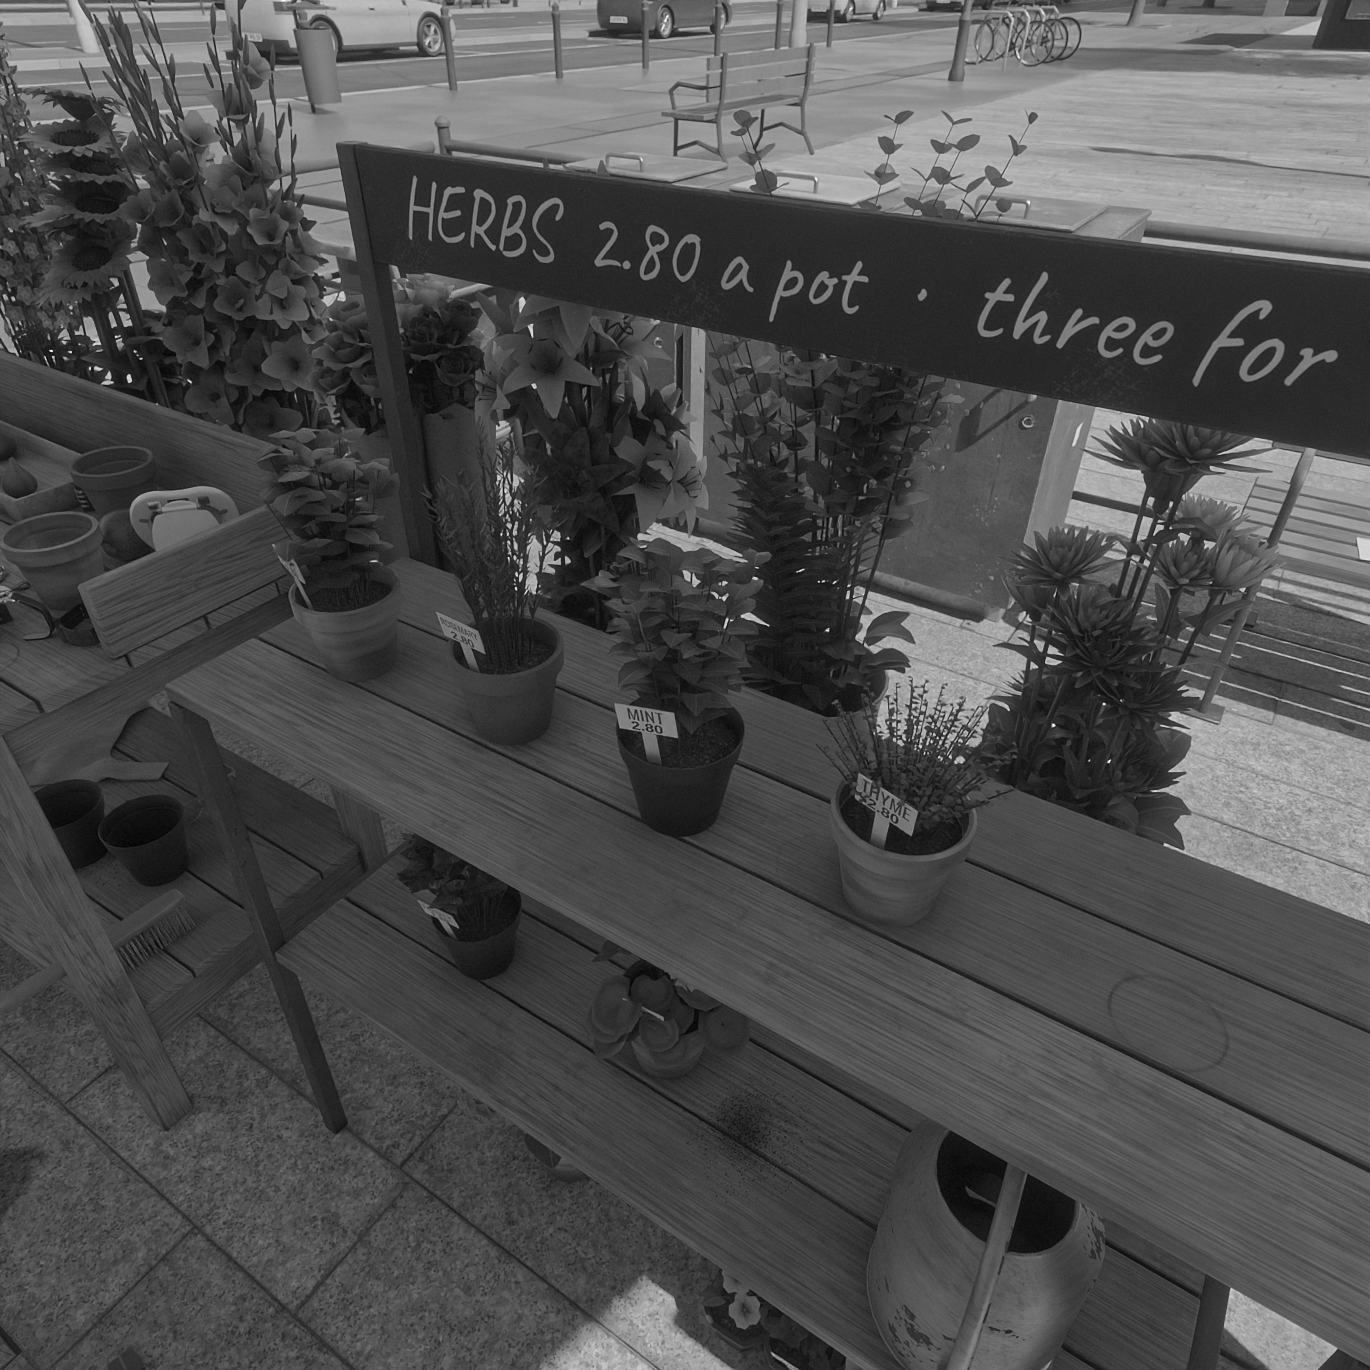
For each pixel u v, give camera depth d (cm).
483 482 85.7
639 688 77.2
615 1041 103.8
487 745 97.0
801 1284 96.5
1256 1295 58.5
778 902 80.7
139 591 117.9
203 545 123.0
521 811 89.2
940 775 71.6
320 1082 145.9
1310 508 236.3
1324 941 78.3
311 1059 142.3
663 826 86.1
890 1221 86.7
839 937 77.9
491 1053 116.4
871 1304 94.7
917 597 286.8
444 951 128.3
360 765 94.1
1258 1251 59.4
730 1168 105.5
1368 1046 70.7
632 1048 117.1
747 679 119.4
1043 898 81.4
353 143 100.0
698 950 76.7
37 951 151.5
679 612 75.8
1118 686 98.0
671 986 105.9
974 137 83.7
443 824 87.7
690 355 282.2
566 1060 115.7
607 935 79.5
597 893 81.3
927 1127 89.4
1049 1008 72.8
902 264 75.1
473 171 92.9
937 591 282.1
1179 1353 92.4
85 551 123.7
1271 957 77.0
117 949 148.1
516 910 124.0
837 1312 94.5
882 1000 73.2
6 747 113.0
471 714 100.7
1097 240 67.5
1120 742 111.4
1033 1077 68.3
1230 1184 62.6
